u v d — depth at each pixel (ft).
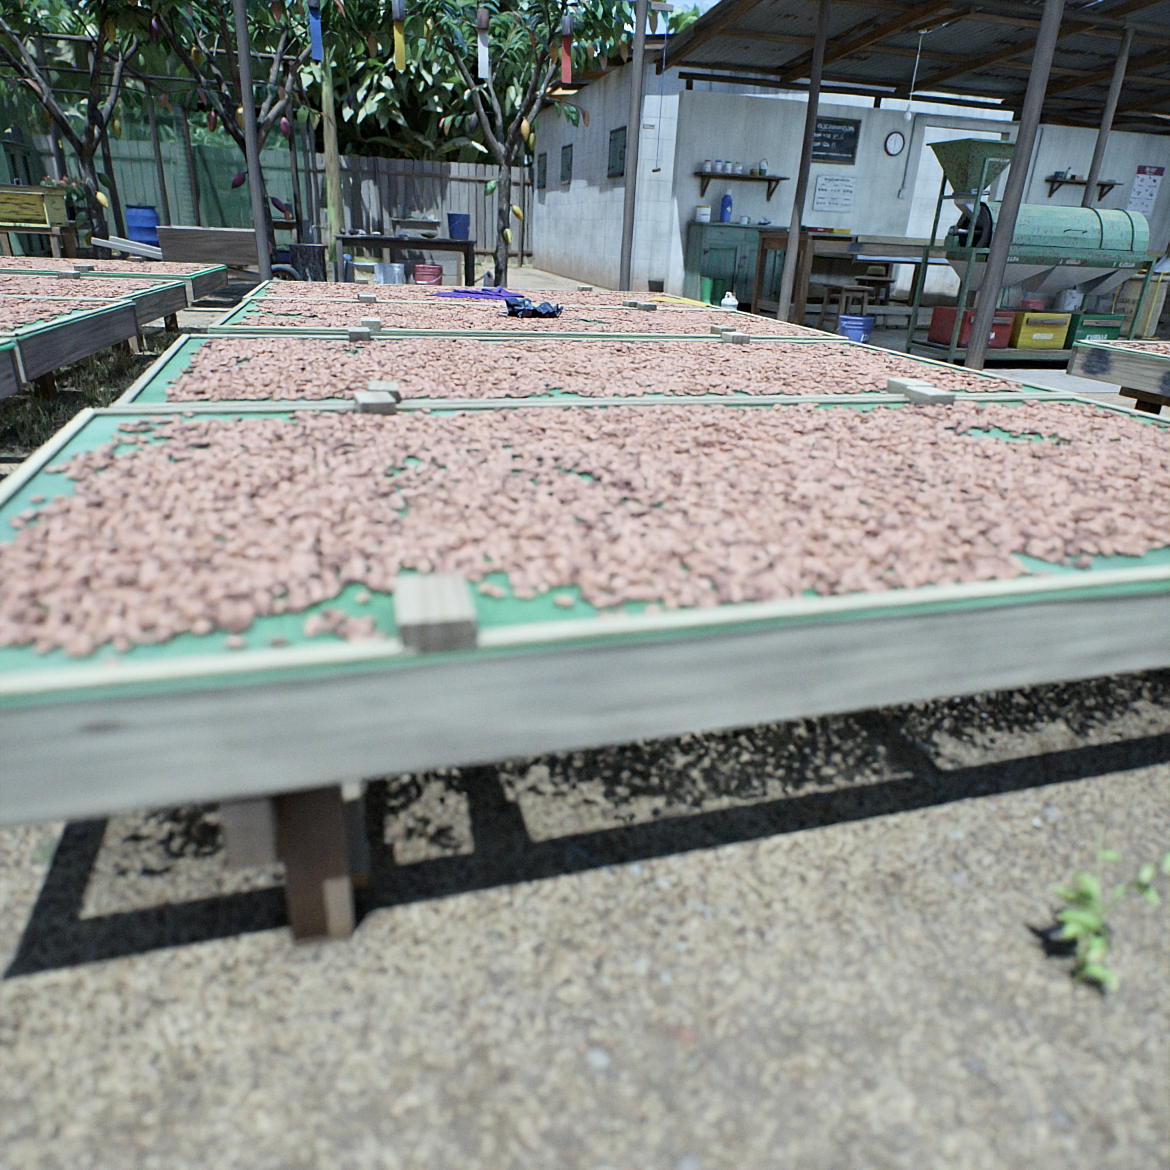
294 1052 2.831
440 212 53.611
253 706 2.541
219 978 3.090
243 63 16.154
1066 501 4.502
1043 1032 3.041
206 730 2.526
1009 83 31.350
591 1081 2.785
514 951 3.268
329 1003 3.014
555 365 8.091
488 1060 2.837
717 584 3.262
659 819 4.043
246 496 3.954
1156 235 35.868
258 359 7.710
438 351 8.592
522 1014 3.009
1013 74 30.158
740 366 8.742
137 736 2.468
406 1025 2.946
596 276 40.927
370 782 4.203
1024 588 3.351
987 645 3.393
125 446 4.838
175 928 3.295
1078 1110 2.770
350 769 2.729
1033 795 4.361
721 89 33.356
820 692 3.219
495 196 54.049
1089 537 4.023
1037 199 33.849
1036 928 3.506
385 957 3.213
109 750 2.459
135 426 5.279
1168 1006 3.172
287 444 4.925
